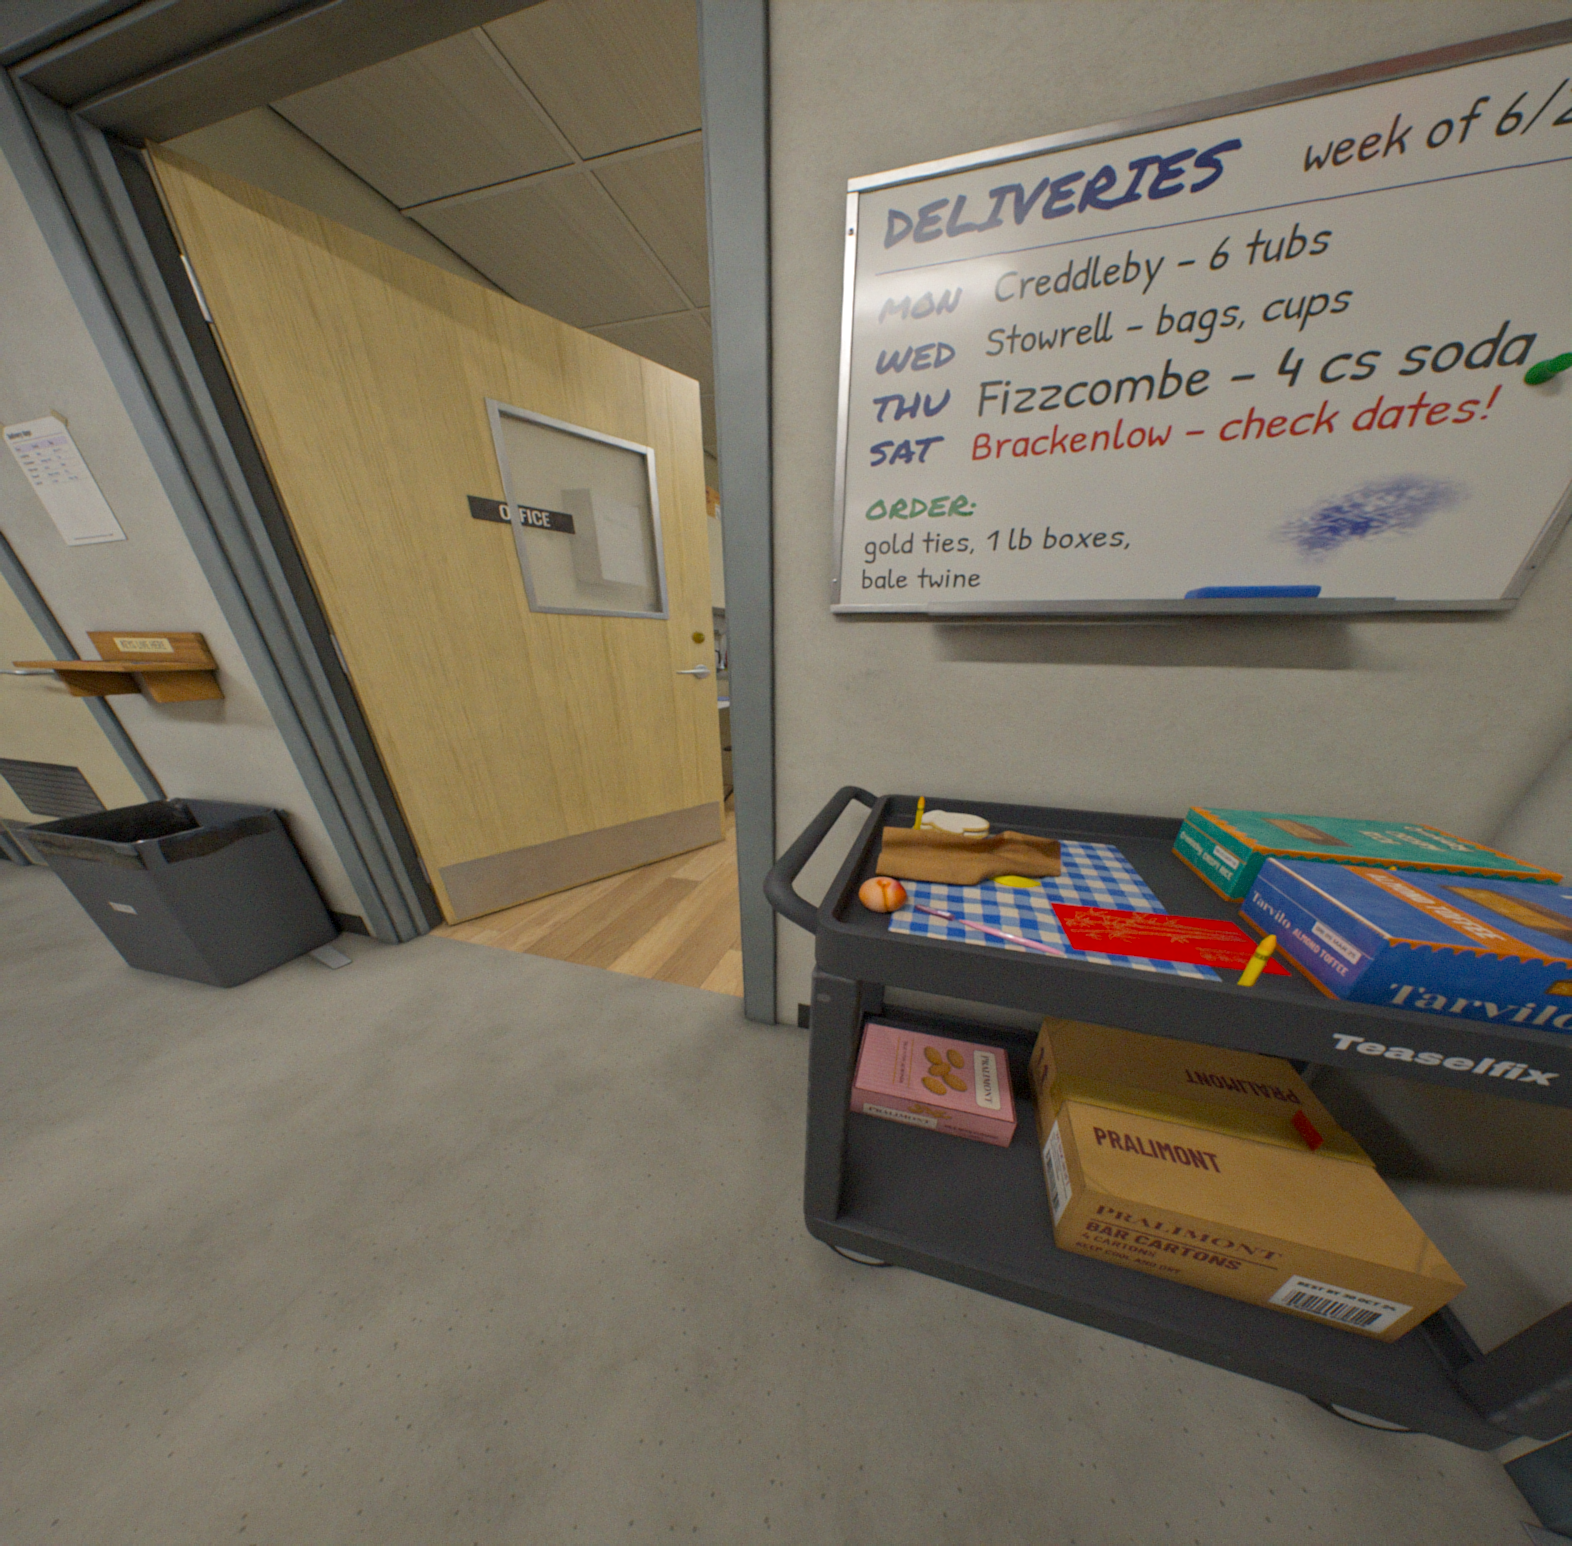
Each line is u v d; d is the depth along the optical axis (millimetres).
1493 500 520
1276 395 528
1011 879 577
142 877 1128
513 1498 524
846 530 690
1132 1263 611
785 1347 640
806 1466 547
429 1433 566
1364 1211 555
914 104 516
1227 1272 573
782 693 833
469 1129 920
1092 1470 547
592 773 1730
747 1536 503
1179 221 495
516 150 1281
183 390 925
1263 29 444
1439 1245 648
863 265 569
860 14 500
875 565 700
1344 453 533
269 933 1339
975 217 530
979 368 581
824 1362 627
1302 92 442
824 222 572
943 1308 680
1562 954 337
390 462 1137
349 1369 615
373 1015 1197
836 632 767
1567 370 472
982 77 497
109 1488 526
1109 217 505
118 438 964
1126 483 591
